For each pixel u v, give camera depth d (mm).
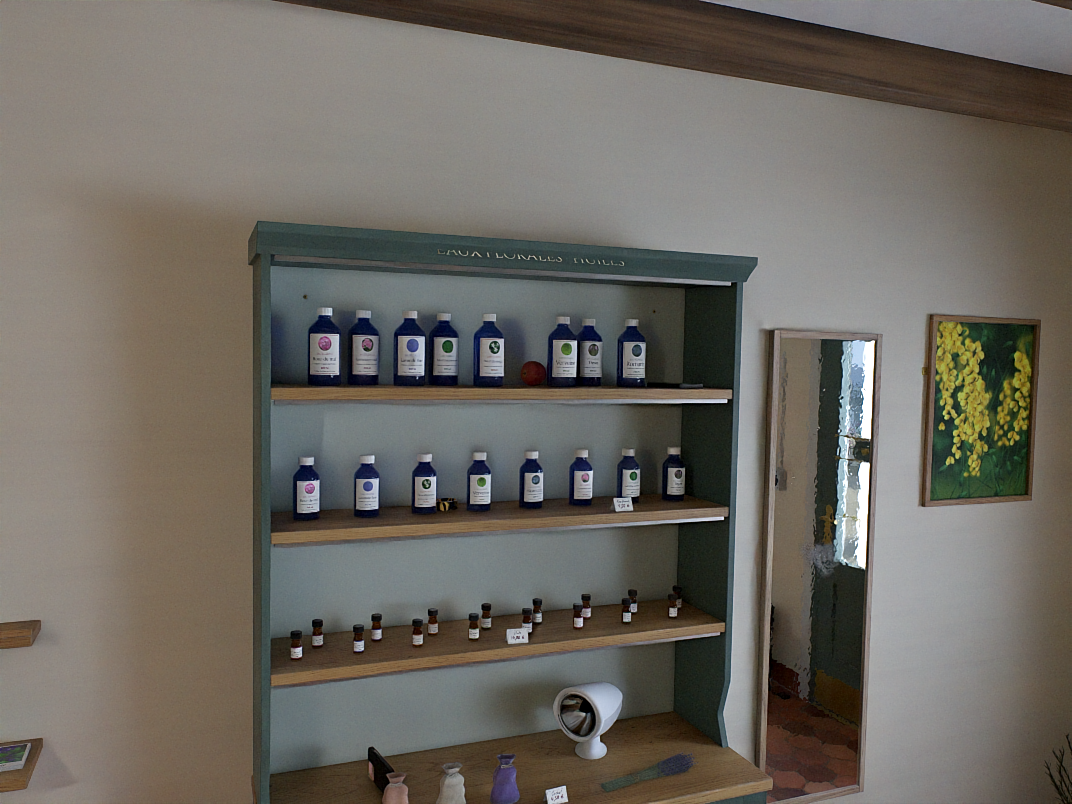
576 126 2307
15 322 1848
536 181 2273
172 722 2015
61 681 1923
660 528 2455
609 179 2352
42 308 1866
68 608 1919
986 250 2888
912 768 2902
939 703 2931
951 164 2808
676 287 2411
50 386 1880
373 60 2097
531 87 2253
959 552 2924
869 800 2839
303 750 2113
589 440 2355
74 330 1891
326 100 2061
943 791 2963
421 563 2197
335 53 2063
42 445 1881
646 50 1973
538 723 2348
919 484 2838
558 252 1970
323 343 1926
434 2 1769
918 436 2824
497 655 2023
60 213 1868
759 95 2517
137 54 1905
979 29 2143
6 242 1833
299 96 2038
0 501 1858
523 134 2252
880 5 2010
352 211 2100
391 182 2131
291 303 2040
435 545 2208
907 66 2240
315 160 2060
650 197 2403
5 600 1872
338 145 2078
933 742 2932
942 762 2953
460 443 2217
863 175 2676
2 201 1826
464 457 2224
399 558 2175
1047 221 2987
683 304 2440
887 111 2696
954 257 2836
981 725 3013
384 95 2112
